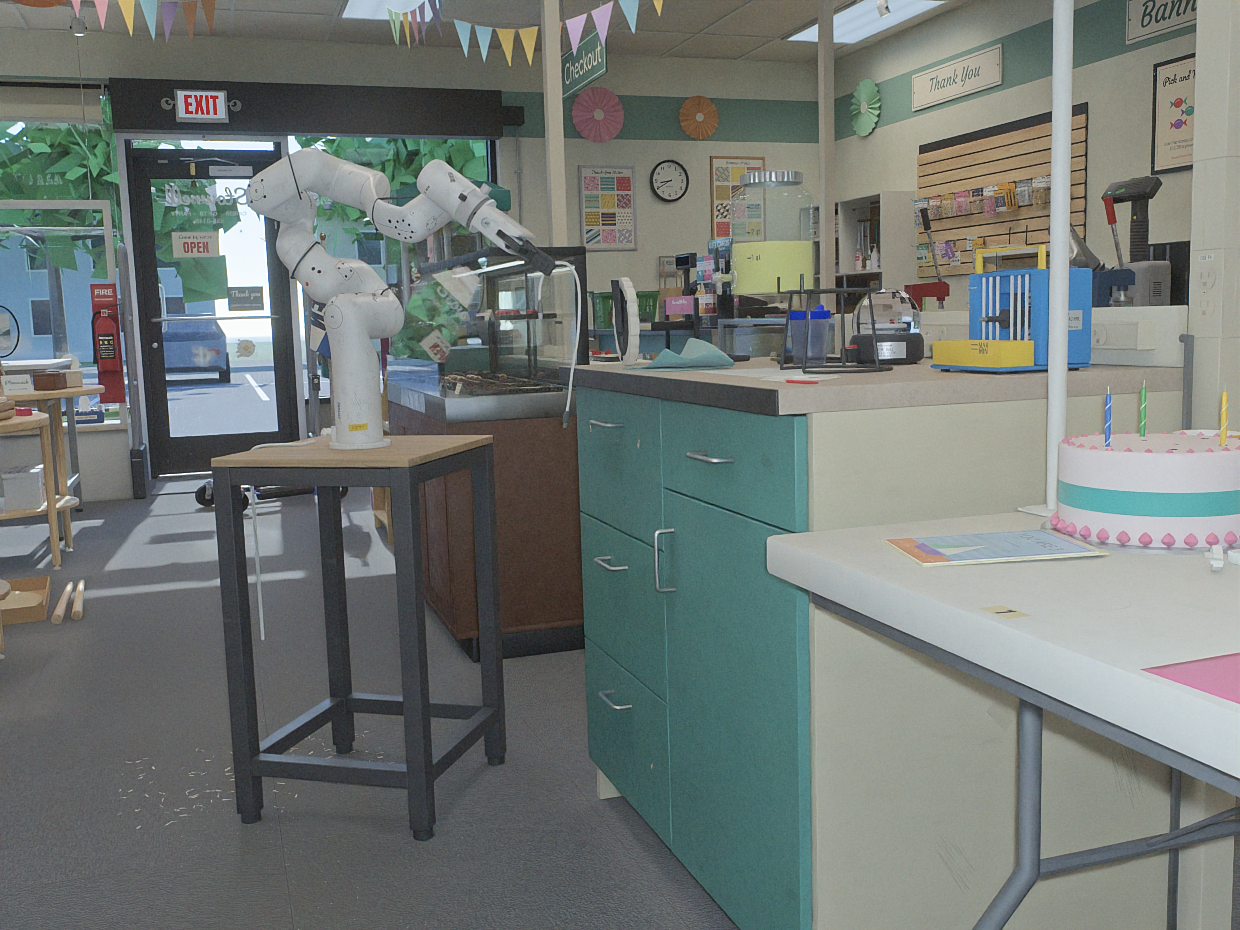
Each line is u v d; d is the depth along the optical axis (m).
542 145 8.568
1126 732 0.875
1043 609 0.985
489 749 2.655
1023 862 1.280
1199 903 1.705
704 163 8.985
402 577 2.220
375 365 2.410
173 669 3.493
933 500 1.530
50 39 7.480
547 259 2.254
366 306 2.384
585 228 8.730
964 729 1.585
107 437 7.027
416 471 2.221
